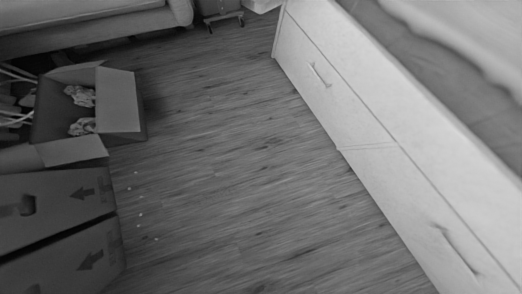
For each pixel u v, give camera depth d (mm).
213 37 945
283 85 828
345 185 659
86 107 690
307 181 664
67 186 505
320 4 437
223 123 754
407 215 498
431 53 293
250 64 876
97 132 484
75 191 520
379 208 629
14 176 408
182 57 892
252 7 1014
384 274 557
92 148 491
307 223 611
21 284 341
